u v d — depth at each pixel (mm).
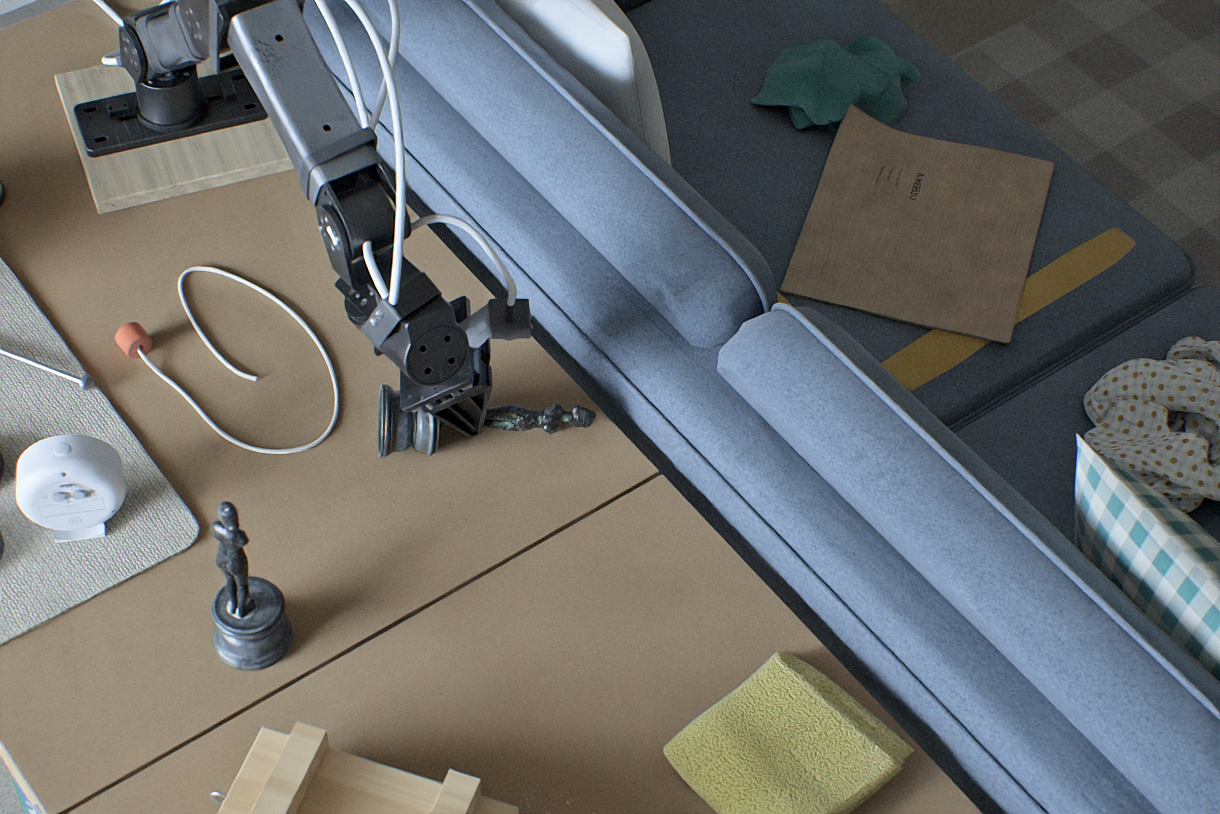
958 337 2525
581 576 1949
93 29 2397
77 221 2210
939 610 1866
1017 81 3495
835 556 1902
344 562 1951
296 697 1860
